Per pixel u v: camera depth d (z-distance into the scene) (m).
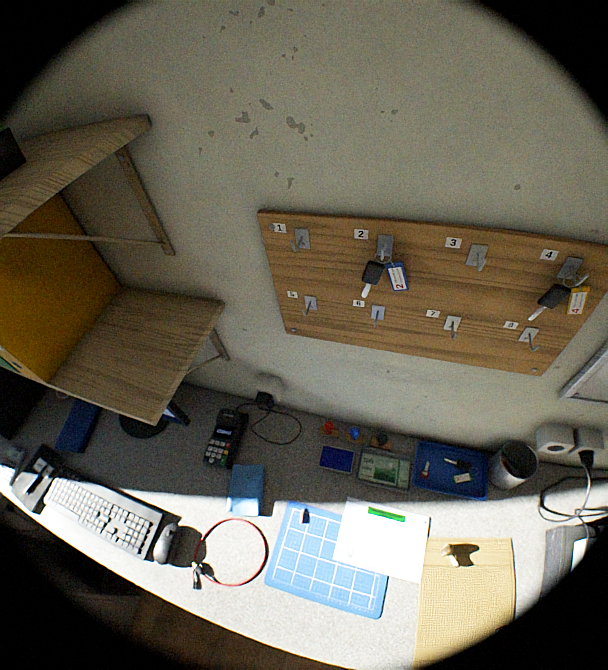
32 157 0.374
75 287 0.640
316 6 0.274
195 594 0.738
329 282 0.545
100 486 0.924
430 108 0.319
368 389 0.815
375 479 0.884
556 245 0.373
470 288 0.467
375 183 0.404
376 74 0.310
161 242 0.592
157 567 0.785
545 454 0.818
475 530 0.767
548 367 0.560
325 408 0.982
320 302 0.591
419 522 0.798
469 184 0.368
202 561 0.791
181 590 0.745
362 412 0.928
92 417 1.088
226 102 0.375
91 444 1.043
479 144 0.330
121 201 0.558
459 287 0.472
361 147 0.375
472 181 0.364
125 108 0.413
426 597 0.683
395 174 0.388
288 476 0.920
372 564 0.748
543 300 0.409
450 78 0.291
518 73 0.265
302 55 0.314
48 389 1.217
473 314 0.504
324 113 0.356
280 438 0.998
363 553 0.768
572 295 0.392
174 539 0.806
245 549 0.804
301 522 0.827
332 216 0.449
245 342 0.815
